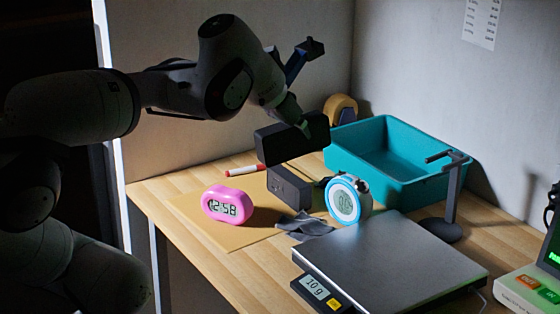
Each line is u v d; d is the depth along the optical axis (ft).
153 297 7.349
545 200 5.958
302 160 7.098
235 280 5.452
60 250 3.953
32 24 11.264
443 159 6.690
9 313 9.769
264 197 6.485
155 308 7.418
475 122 6.364
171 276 7.371
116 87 3.699
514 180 6.169
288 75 4.716
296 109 4.747
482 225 6.133
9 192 3.296
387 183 6.207
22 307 9.871
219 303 7.871
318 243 5.606
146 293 4.257
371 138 7.217
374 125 7.183
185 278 7.480
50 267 3.929
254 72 4.407
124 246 7.094
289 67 4.741
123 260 4.248
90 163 8.505
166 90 4.392
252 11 6.696
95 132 3.646
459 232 5.964
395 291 5.111
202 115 4.300
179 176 6.805
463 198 6.507
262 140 4.812
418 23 6.636
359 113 7.681
